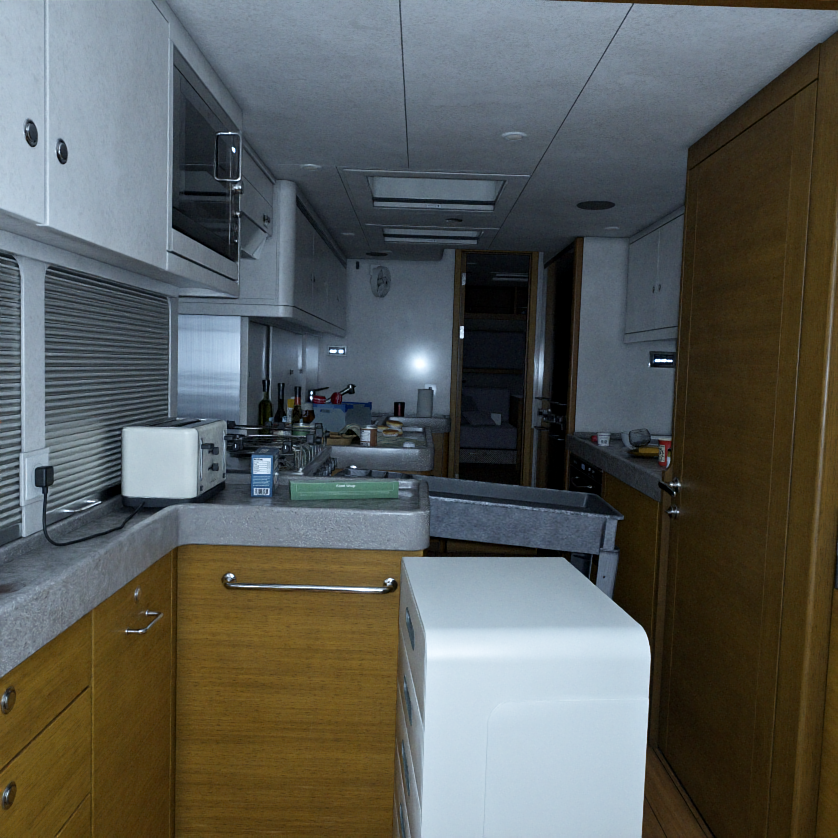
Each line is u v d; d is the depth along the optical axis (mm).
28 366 1404
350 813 1850
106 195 1282
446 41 1694
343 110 2180
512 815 1191
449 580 1467
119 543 1413
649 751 2521
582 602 1355
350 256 5171
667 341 4146
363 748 1839
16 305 1373
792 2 1453
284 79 1954
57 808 1226
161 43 1522
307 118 2262
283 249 3054
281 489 2197
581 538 2371
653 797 2249
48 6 1067
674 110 2091
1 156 961
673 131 2273
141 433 1788
